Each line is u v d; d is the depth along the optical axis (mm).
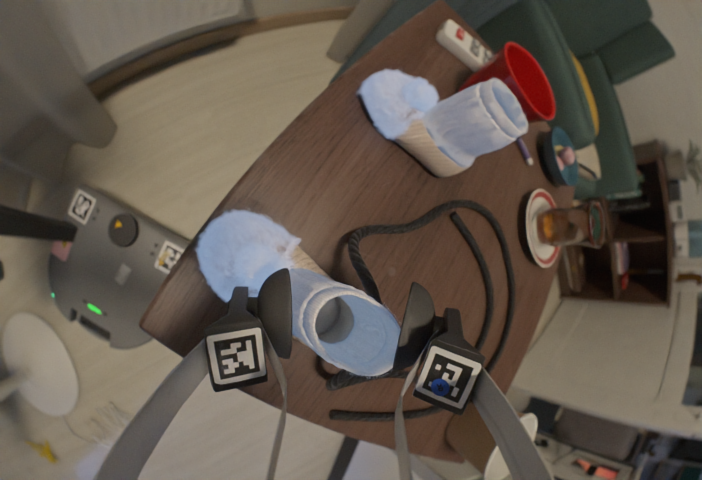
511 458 51
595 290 1231
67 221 440
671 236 668
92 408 515
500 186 319
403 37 272
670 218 676
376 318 153
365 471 663
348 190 236
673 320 697
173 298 179
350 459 753
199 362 74
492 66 231
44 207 491
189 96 681
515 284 326
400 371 245
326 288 123
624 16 454
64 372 476
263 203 208
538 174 364
